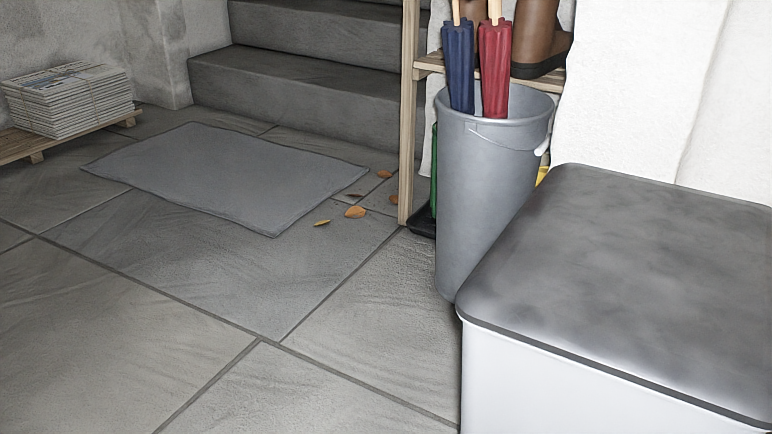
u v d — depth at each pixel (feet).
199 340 3.971
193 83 7.797
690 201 2.356
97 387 3.599
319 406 3.496
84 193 5.729
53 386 3.601
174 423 3.373
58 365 3.753
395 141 6.561
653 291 1.843
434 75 5.648
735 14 2.533
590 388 1.718
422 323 4.152
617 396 1.681
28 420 3.378
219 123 7.353
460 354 3.891
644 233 2.140
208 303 4.309
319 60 7.691
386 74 7.202
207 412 3.445
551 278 1.894
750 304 1.793
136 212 5.429
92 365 3.757
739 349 1.622
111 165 6.197
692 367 1.564
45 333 4.008
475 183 3.741
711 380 1.528
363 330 4.080
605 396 1.703
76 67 6.967
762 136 2.725
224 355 3.852
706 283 1.883
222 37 8.136
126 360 3.800
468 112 3.581
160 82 7.694
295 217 5.325
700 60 2.532
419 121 6.288
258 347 3.919
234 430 3.338
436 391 3.610
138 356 3.832
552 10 3.965
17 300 4.307
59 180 5.957
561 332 1.687
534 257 1.996
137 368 3.741
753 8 2.512
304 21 7.545
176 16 7.356
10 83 6.422
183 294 4.395
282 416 3.428
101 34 7.428
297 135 7.056
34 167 6.206
